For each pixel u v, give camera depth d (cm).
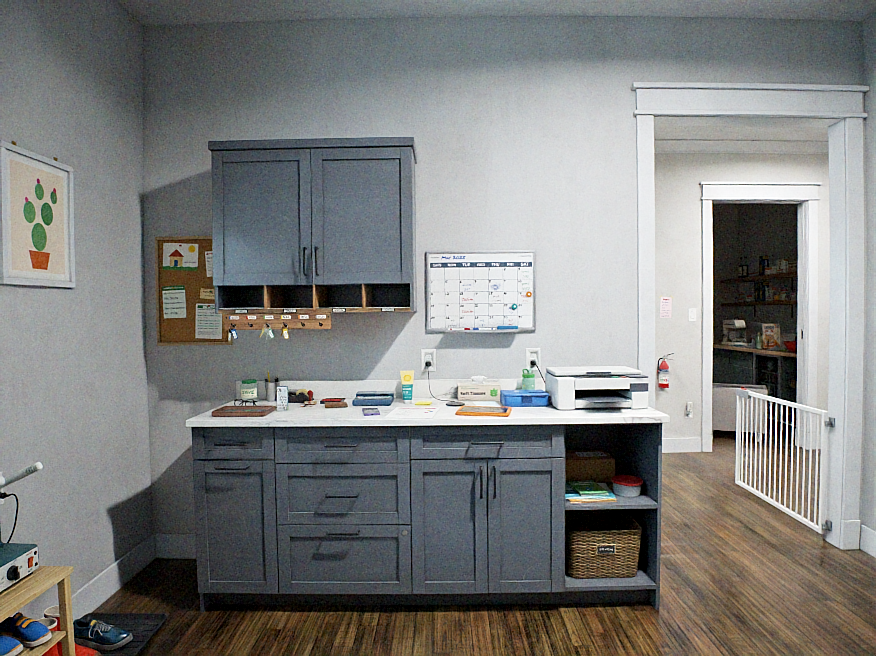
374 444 246.3
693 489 419.6
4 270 200.5
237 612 250.5
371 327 304.6
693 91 297.5
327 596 257.3
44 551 221.4
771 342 653.9
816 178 525.7
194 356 305.7
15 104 207.7
